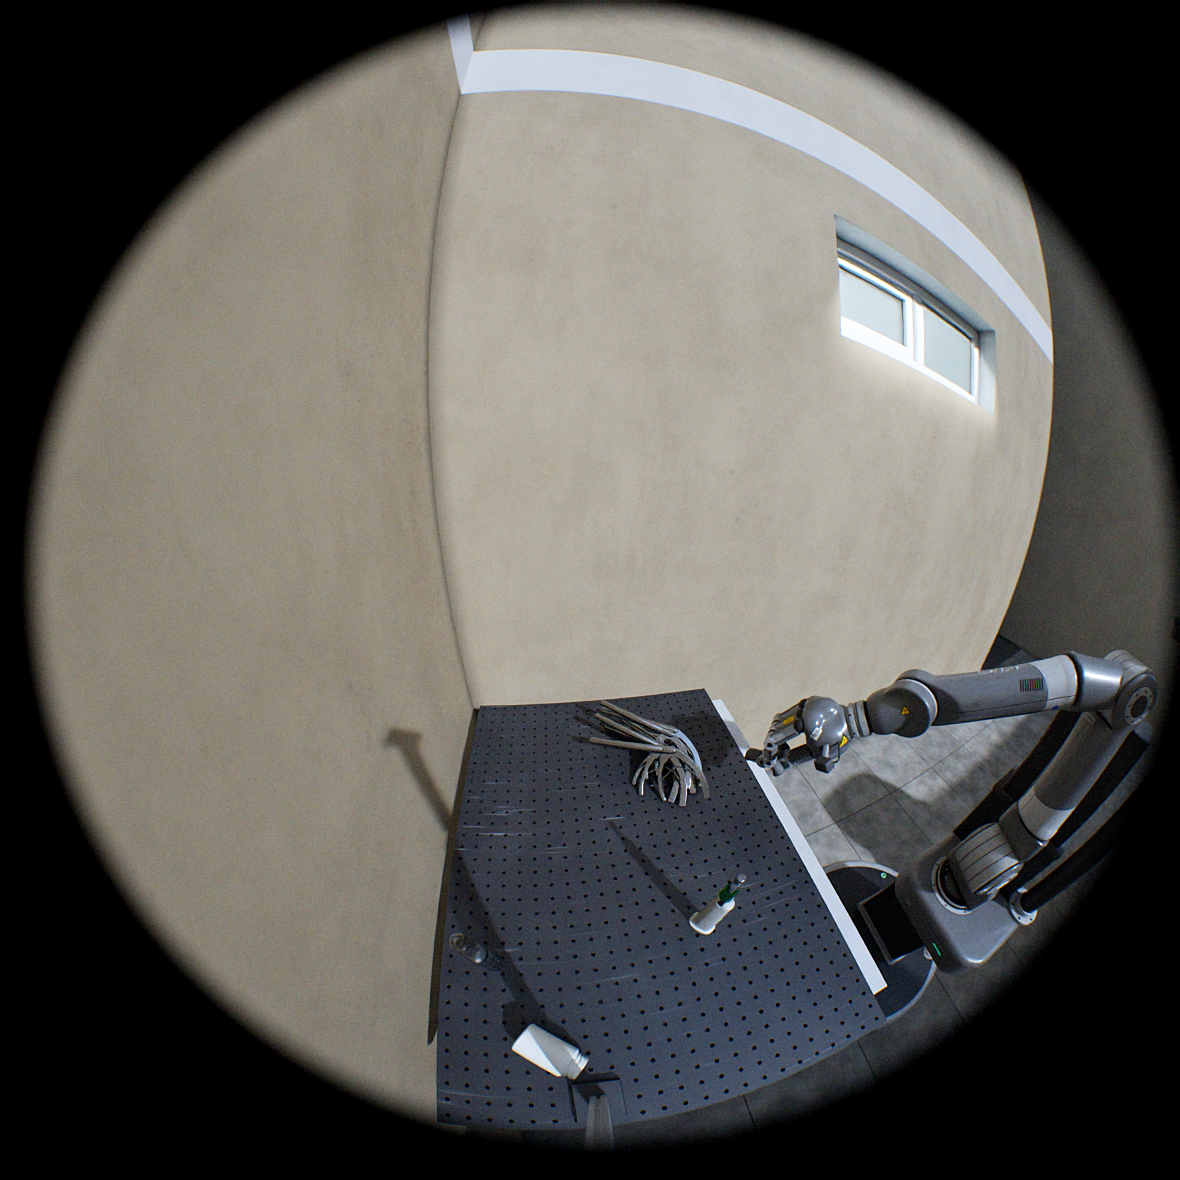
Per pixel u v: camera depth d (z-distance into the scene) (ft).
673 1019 0.709
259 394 0.638
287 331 0.681
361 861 0.909
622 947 1.068
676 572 3.092
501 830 1.675
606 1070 0.490
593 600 3.060
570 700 3.456
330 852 0.759
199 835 0.313
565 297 2.081
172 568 0.407
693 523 2.939
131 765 0.213
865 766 4.496
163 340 0.262
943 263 2.084
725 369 2.466
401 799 1.412
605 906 1.278
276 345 0.652
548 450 2.520
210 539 0.528
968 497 3.496
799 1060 0.400
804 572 3.356
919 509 3.368
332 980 0.430
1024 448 3.433
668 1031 0.656
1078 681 0.598
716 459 2.753
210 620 0.520
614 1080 0.435
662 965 0.970
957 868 1.053
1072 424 4.100
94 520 0.196
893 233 1.949
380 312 1.268
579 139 1.456
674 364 2.402
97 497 0.198
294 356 0.753
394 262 1.252
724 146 1.552
